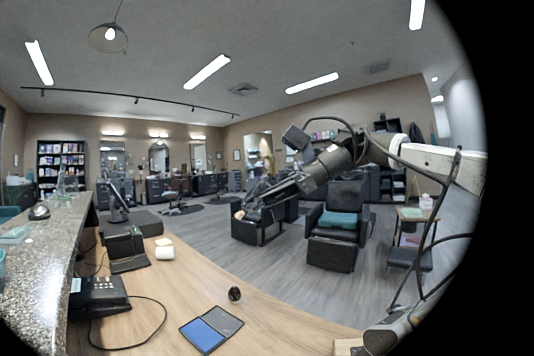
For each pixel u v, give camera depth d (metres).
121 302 0.313
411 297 0.395
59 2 0.770
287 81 2.971
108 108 3.729
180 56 2.113
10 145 2.088
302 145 0.258
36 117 2.973
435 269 0.442
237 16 1.408
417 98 1.838
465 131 1.147
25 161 2.728
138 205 4.469
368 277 0.829
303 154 0.273
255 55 2.157
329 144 3.642
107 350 0.161
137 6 1.137
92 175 3.890
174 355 0.185
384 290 0.608
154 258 0.649
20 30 0.810
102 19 1.178
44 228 0.298
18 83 1.639
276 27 1.545
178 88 3.161
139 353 0.176
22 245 0.187
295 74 2.671
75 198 0.739
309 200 3.745
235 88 3.298
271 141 9.524
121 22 1.296
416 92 1.835
